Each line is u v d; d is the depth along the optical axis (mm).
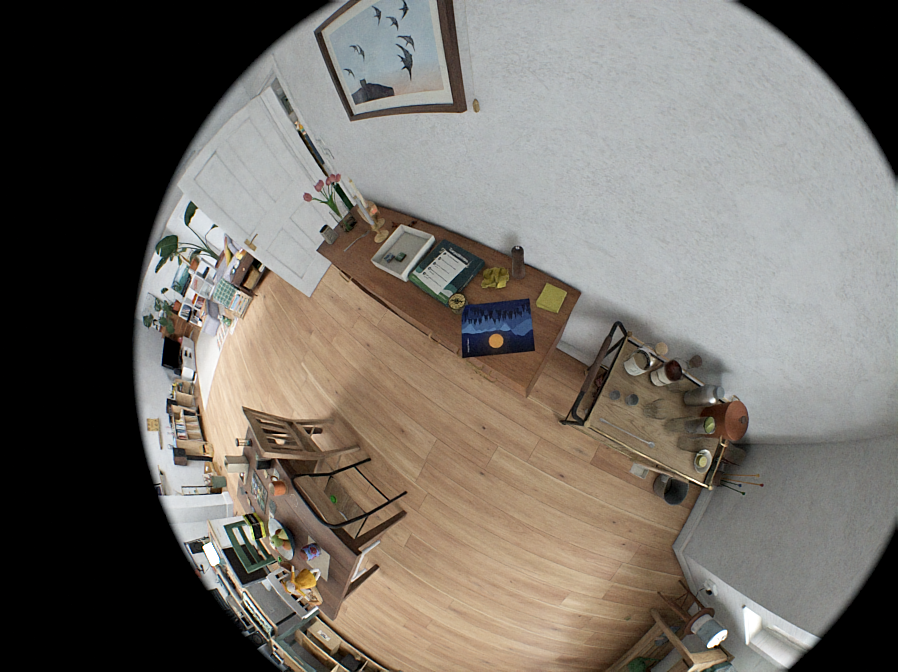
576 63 228
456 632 1062
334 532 700
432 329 912
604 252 708
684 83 176
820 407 506
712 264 494
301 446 954
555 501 1457
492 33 188
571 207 612
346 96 362
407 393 1621
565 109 342
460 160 608
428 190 825
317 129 550
